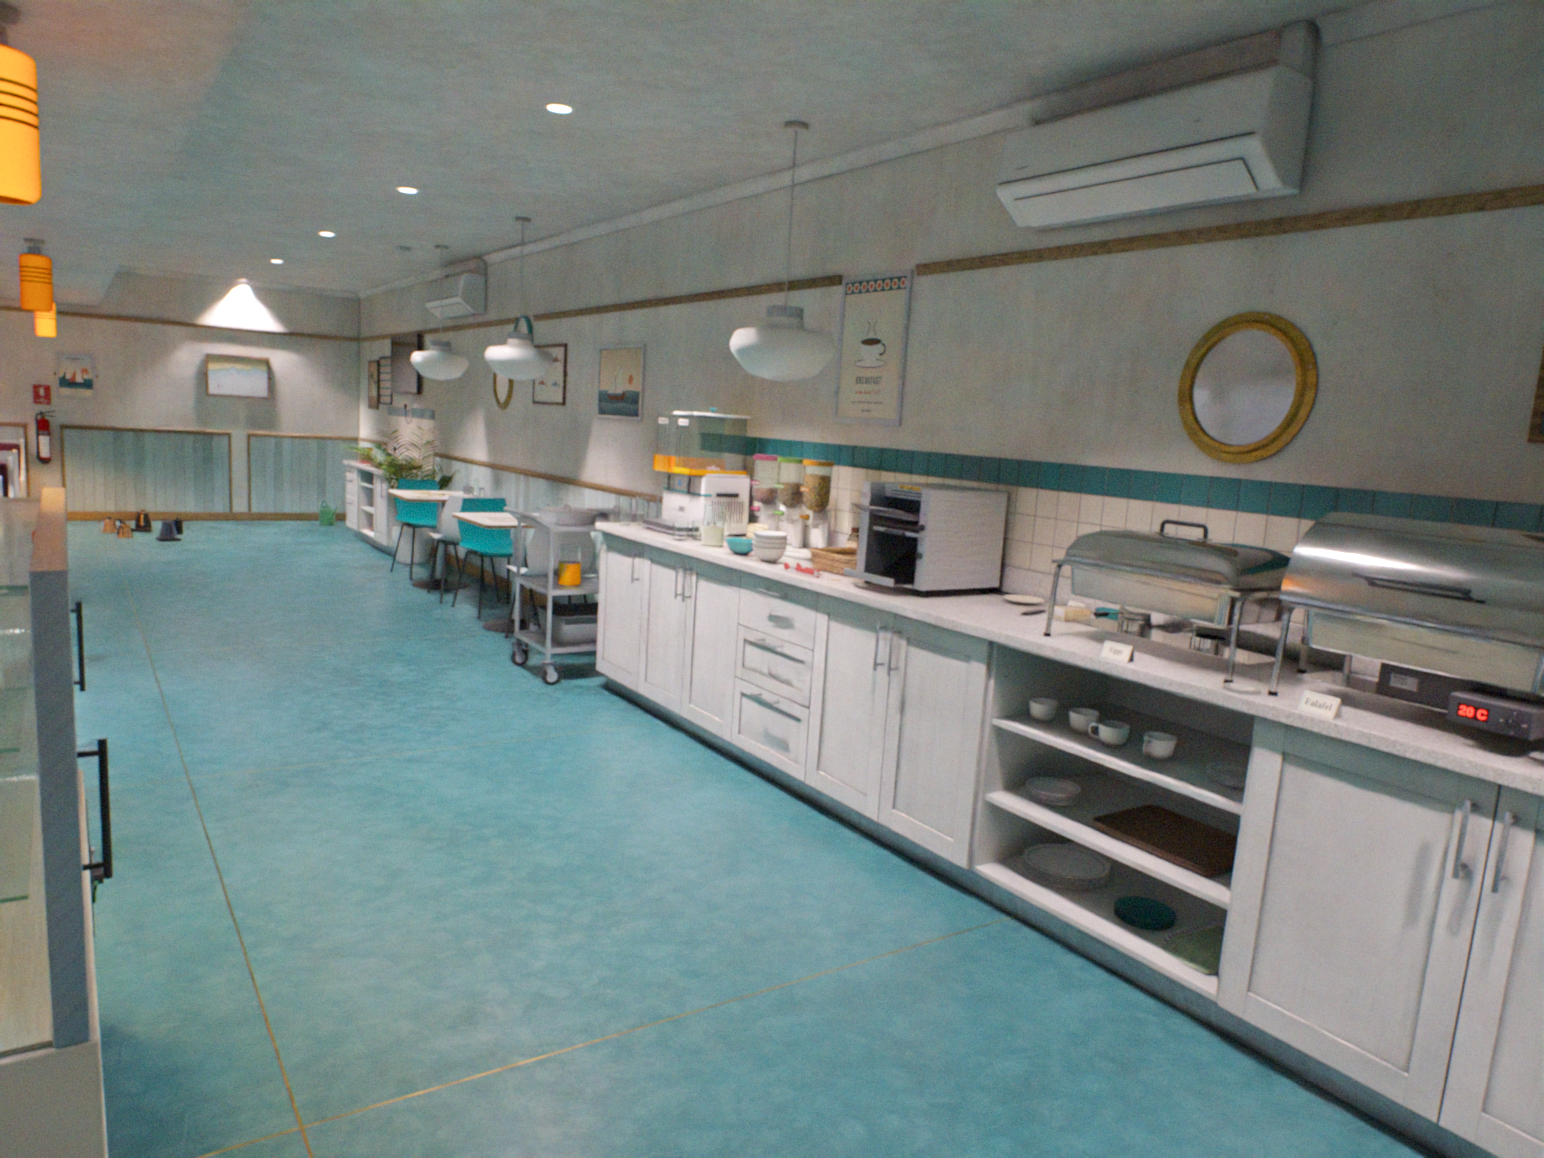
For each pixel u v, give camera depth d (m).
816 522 4.627
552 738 4.778
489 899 3.180
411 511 9.101
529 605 6.417
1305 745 2.424
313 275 10.690
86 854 1.958
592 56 3.573
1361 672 2.882
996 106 3.832
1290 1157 2.236
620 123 4.379
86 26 2.288
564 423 7.419
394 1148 2.092
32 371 10.649
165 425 11.384
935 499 3.646
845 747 3.887
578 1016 2.594
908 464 4.417
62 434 10.870
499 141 4.803
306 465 12.239
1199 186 3.089
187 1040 2.393
